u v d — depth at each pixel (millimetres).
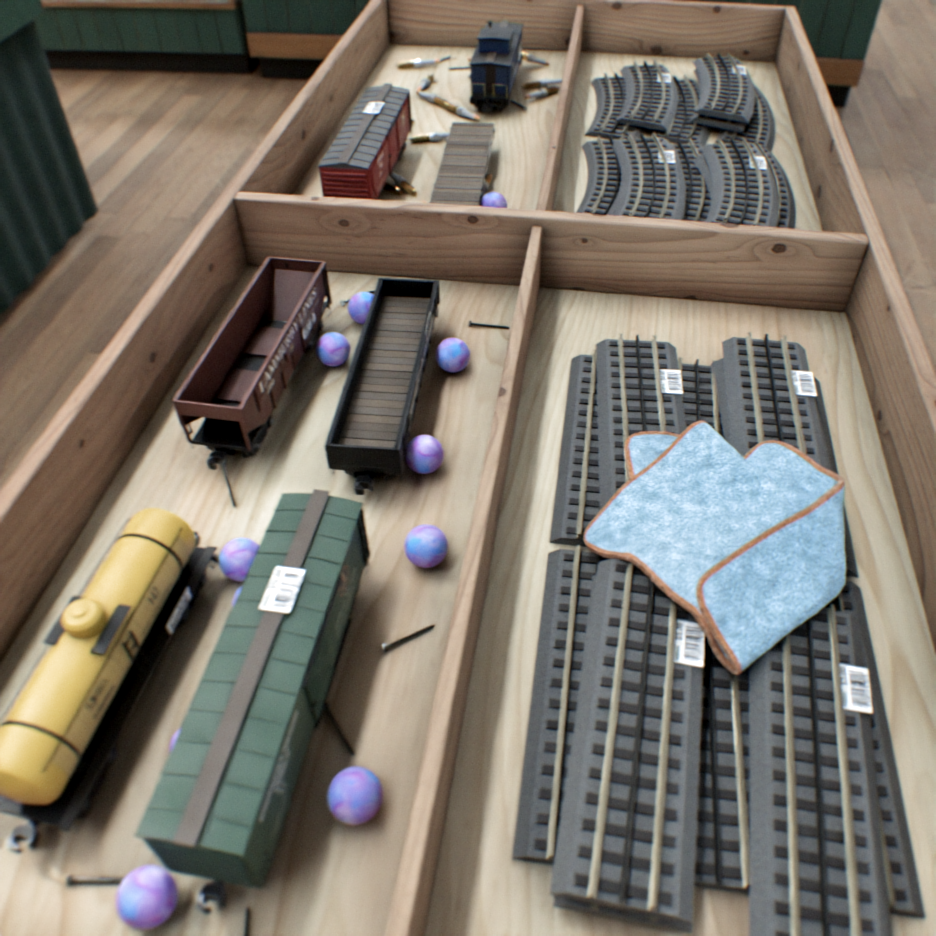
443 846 538
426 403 843
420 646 645
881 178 2678
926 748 578
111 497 759
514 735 592
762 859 509
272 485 767
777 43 1461
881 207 2544
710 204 1103
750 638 599
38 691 527
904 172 2707
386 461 725
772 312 944
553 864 528
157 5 3173
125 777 573
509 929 503
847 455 782
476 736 592
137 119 3093
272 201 958
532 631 653
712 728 576
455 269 985
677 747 543
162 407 846
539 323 935
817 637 616
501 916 508
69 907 513
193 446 805
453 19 1521
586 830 506
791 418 763
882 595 670
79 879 521
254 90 3261
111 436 762
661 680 578
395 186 1146
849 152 1025
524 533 722
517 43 1342
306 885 522
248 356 854
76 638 554
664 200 1046
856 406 831
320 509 618
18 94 2116
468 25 1525
